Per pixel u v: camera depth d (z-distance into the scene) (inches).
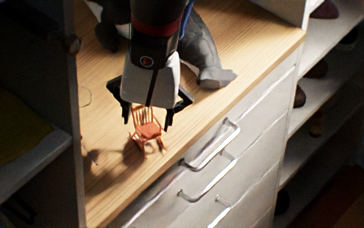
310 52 91.38
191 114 77.53
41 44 58.09
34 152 61.37
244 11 85.36
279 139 93.76
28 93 62.69
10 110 62.91
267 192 98.96
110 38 81.15
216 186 86.73
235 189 91.02
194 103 78.29
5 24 59.44
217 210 90.01
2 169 60.43
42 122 62.51
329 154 117.14
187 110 77.79
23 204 70.32
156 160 74.44
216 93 79.07
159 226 80.93
